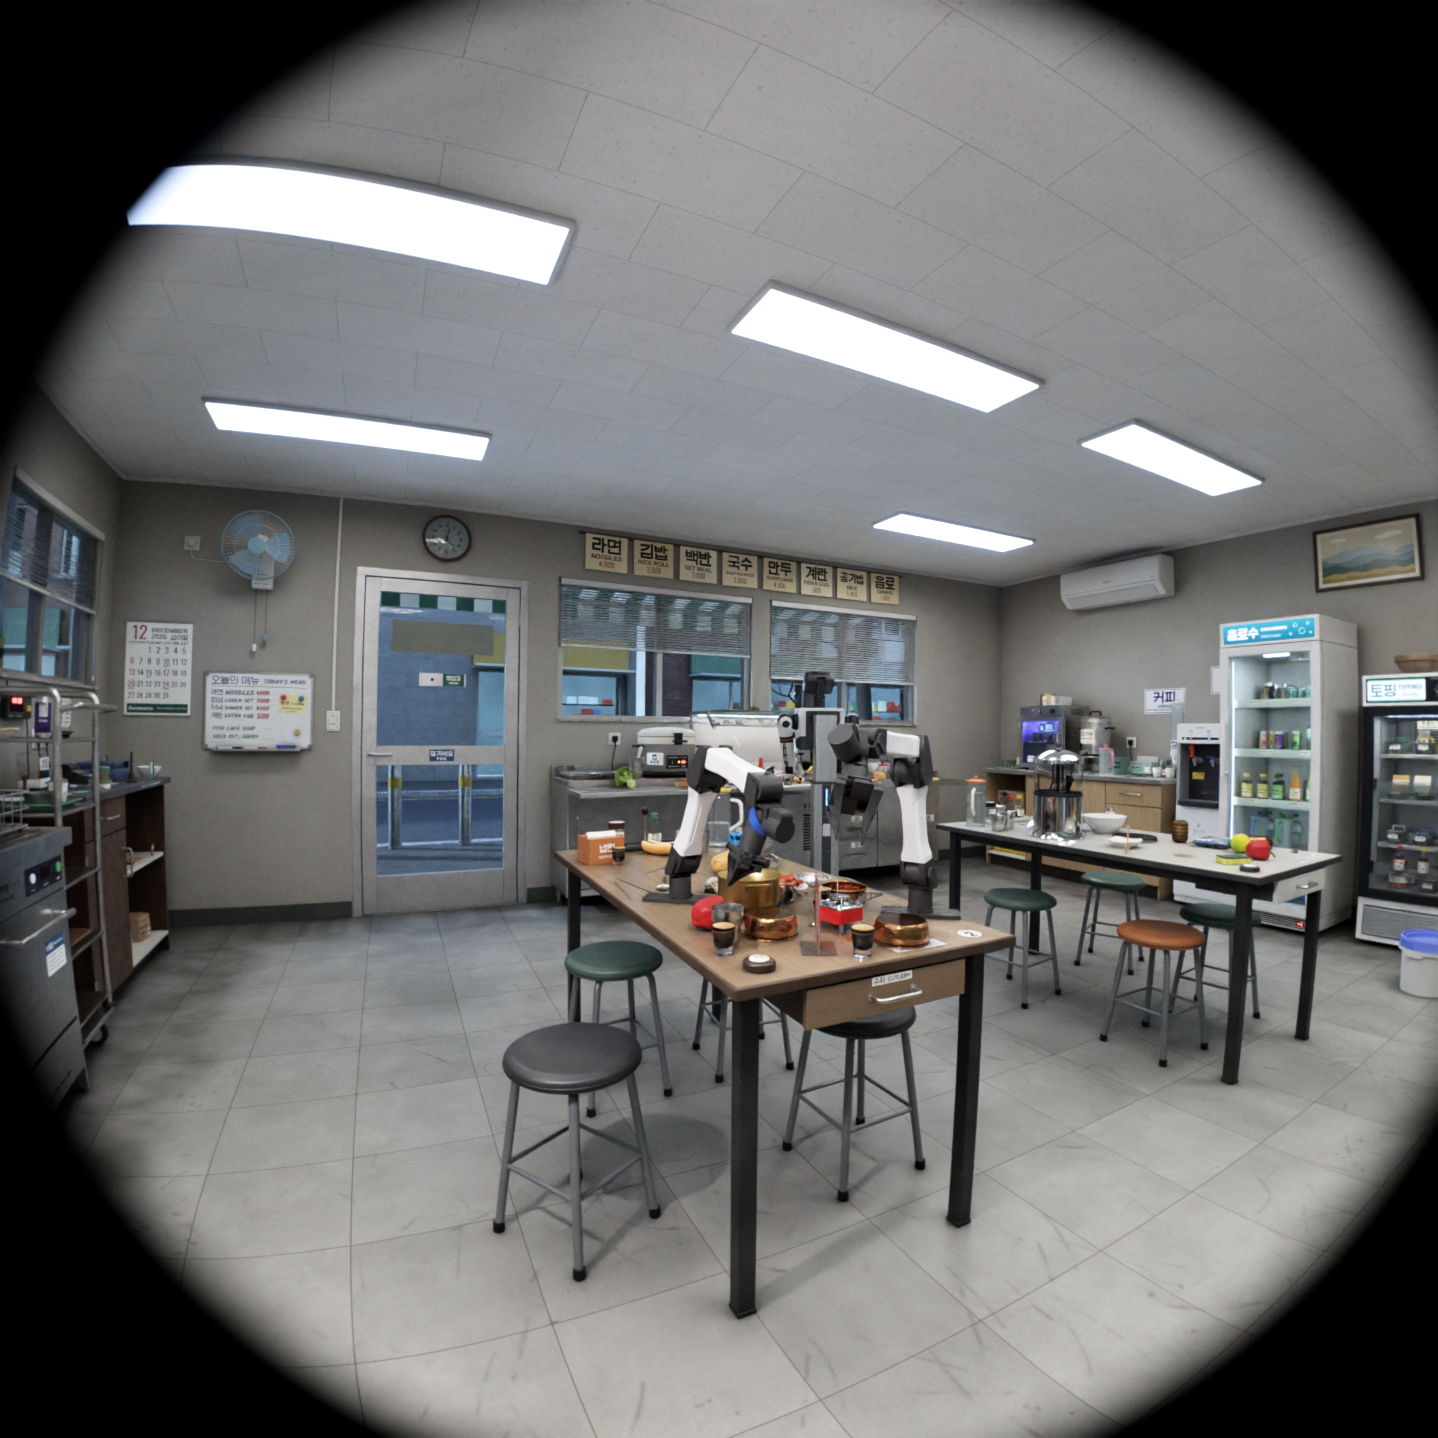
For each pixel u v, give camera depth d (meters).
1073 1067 2.444
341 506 4.286
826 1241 1.575
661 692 5.364
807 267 2.165
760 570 5.710
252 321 2.320
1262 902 4.090
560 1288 1.396
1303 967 2.532
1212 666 5.076
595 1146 1.969
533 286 2.252
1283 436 3.187
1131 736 5.697
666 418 3.323
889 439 3.538
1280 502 4.149
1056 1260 1.466
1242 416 3.024
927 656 6.536
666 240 2.033
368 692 4.390
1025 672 6.710
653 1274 1.456
